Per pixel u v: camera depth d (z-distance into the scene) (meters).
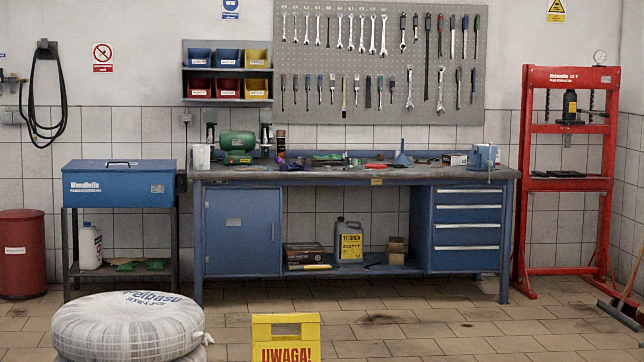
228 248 5.365
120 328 3.092
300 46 5.881
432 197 5.486
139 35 5.753
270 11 5.841
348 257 5.732
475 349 4.781
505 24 6.065
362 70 5.962
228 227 5.345
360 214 6.139
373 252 6.068
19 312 5.269
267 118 5.948
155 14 5.745
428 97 6.051
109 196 5.304
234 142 5.533
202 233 5.329
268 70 5.650
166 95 5.837
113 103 5.799
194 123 5.888
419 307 5.552
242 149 5.567
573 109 5.840
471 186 5.509
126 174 5.297
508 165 6.228
